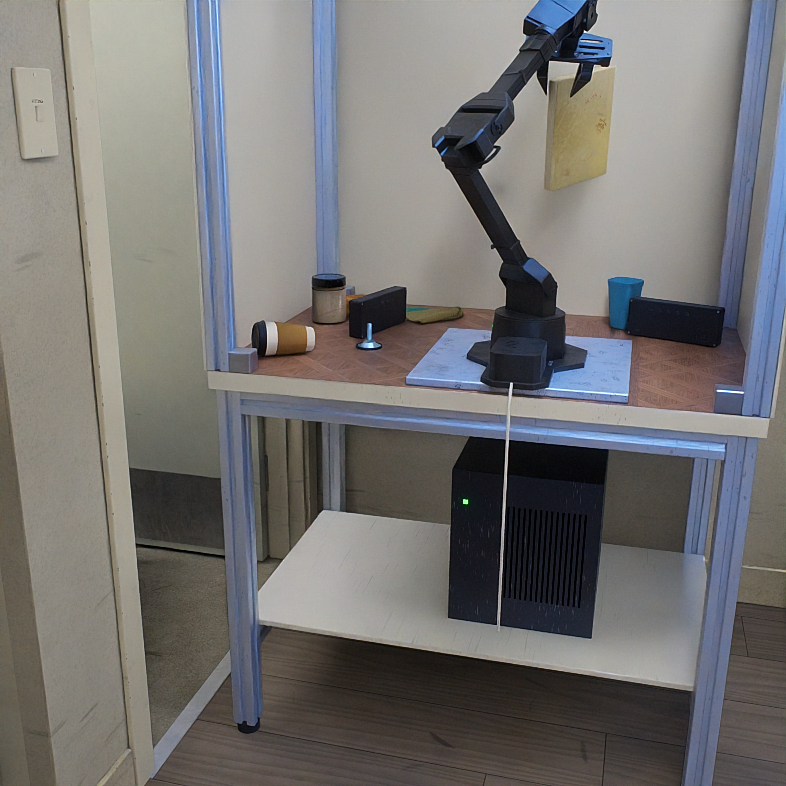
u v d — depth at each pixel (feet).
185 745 5.948
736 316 6.316
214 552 8.349
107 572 5.065
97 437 4.853
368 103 6.662
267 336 5.469
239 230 5.578
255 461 7.958
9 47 3.937
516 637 5.767
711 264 6.384
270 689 6.515
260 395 5.302
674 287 6.492
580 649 5.646
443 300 6.949
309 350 5.647
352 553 6.814
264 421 8.019
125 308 7.852
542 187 6.523
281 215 6.212
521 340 5.101
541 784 5.630
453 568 5.854
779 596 7.574
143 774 5.572
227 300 5.184
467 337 5.878
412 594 6.258
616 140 6.306
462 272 6.849
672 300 6.521
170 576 8.036
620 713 6.284
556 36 4.859
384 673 6.704
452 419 5.079
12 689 4.651
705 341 5.867
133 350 7.952
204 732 6.071
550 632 5.810
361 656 6.905
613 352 5.553
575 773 5.723
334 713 6.266
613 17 6.089
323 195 6.844
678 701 6.413
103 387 4.783
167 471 8.225
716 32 5.960
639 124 6.239
